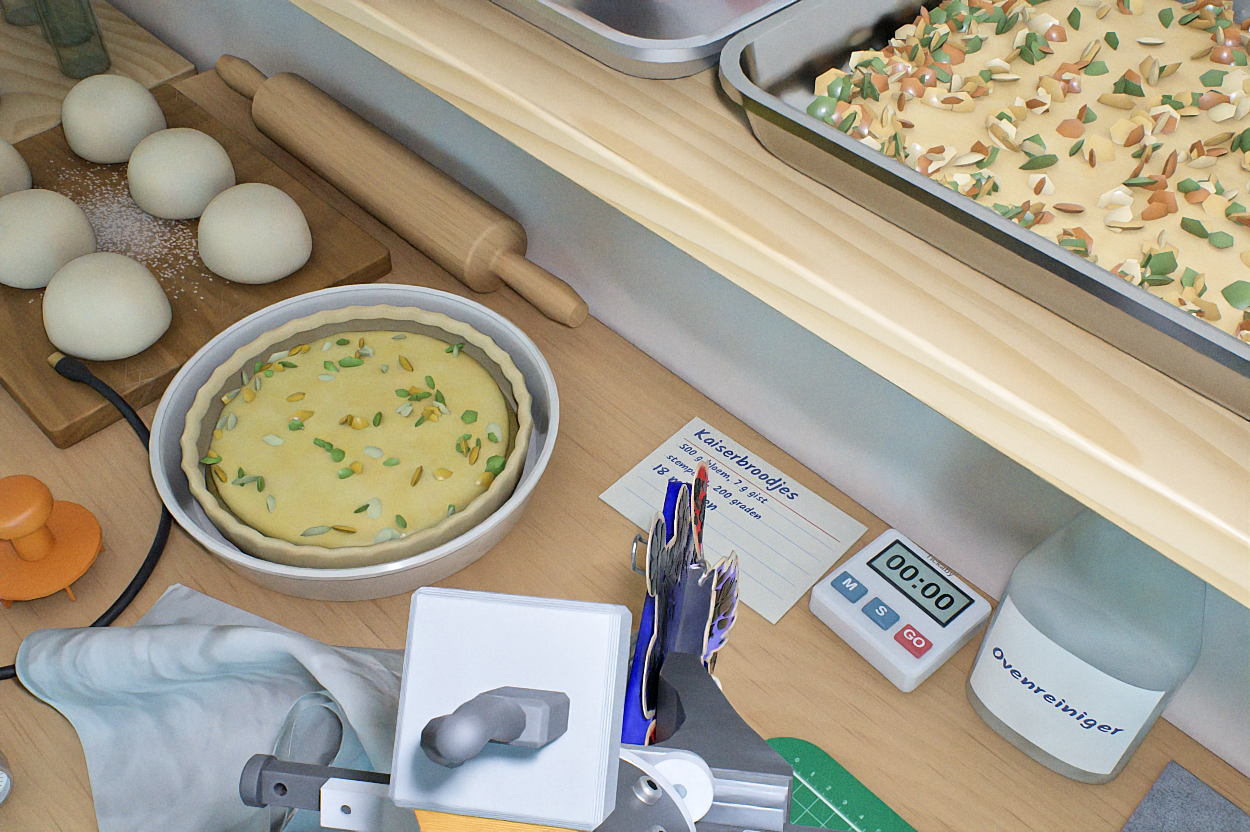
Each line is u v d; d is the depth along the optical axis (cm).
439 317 75.3
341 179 85.9
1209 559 25.3
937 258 30.5
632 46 33.5
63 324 72.1
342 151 85.5
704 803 27.3
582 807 19.1
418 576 63.4
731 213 31.6
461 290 82.6
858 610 62.7
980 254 29.0
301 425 69.1
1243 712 57.8
